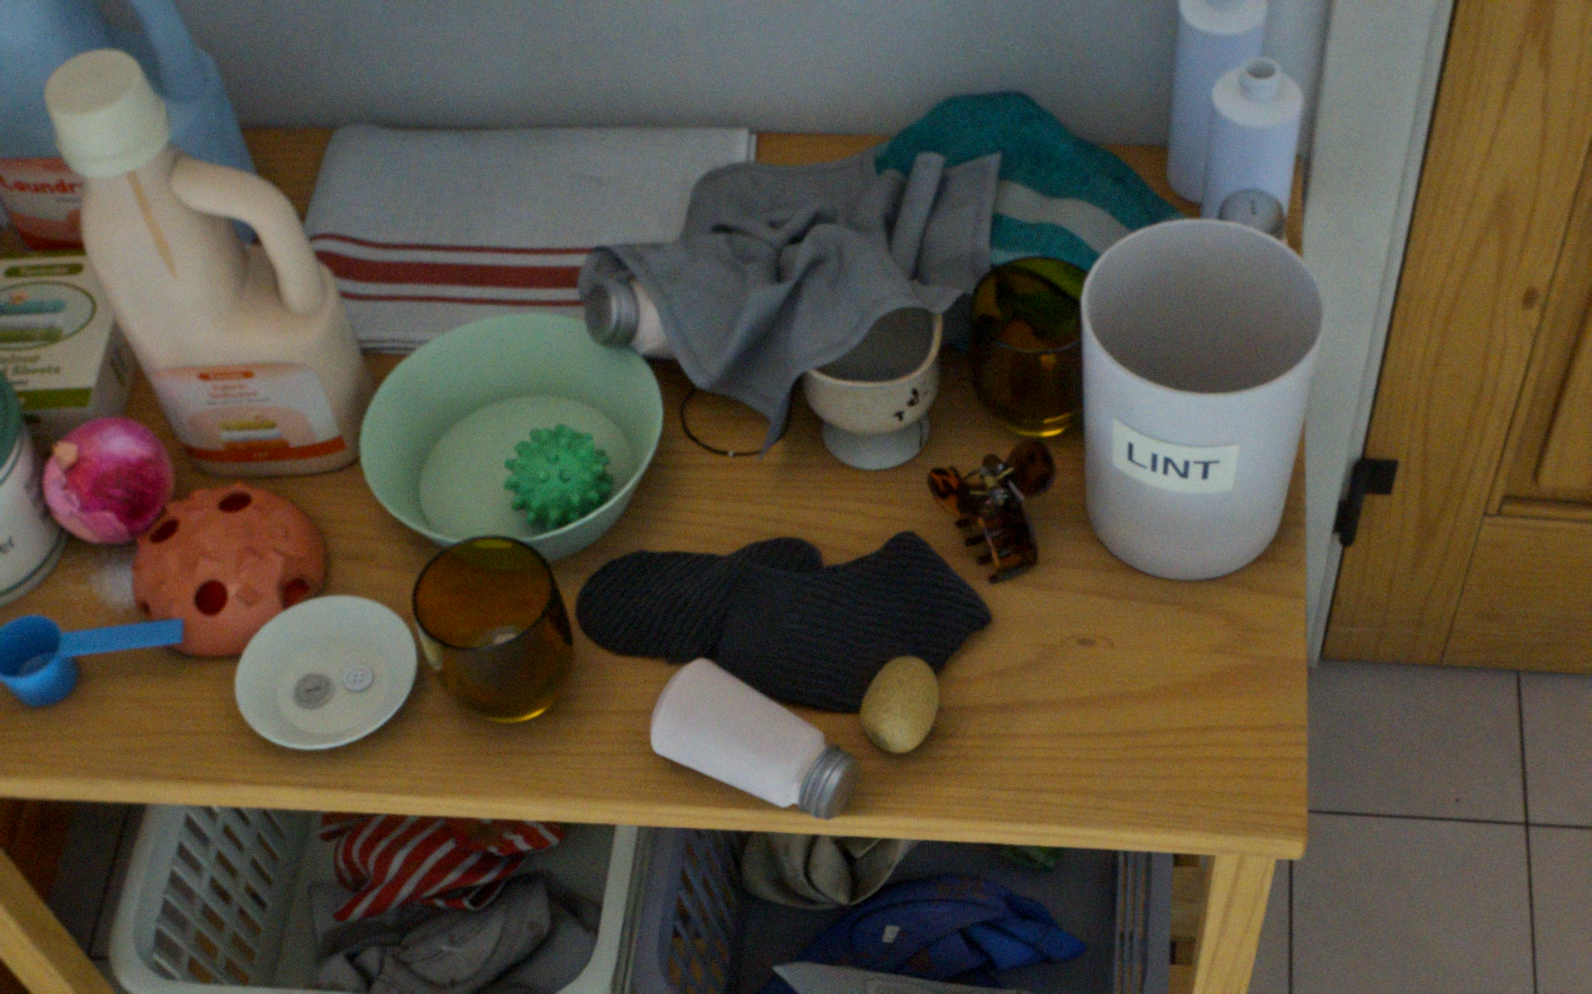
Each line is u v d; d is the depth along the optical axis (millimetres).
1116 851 1780
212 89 1288
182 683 1230
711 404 1313
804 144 1412
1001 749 1199
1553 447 1662
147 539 1236
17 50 1205
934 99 1397
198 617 1214
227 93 1420
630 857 1550
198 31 1372
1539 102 1357
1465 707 1918
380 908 1672
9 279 1318
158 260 1132
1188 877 1794
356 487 1291
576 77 1397
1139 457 1155
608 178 1393
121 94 1057
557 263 1360
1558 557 1776
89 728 1218
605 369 1286
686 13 1345
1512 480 1716
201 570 1215
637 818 1197
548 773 1197
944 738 1202
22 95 1232
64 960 1481
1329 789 1883
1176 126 1337
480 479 1284
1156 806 1181
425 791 1194
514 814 1202
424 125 1441
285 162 1418
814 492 1281
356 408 1270
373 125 1417
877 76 1382
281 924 1774
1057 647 1228
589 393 1302
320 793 1197
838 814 1183
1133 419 1131
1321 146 1388
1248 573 1249
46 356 1287
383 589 1256
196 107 1276
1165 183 1390
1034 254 1297
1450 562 1793
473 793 1193
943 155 1347
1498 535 1757
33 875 1667
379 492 1223
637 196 1385
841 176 1388
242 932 1702
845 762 1152
